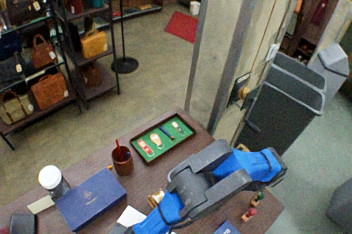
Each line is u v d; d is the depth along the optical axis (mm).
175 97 2394
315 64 2374
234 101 988
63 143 1860
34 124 1951
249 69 884
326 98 2433
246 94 894
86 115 2103
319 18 2682
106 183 689
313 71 1515
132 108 2226
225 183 327
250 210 656
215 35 745
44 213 625
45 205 632
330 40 2322
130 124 2090
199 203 332
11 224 545
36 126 1939
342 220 1494
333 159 2056
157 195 663
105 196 660
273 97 1334
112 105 2226
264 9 643
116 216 664
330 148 2155
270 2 638
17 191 1487
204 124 1071
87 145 1880
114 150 728
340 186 1717
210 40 776
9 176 1555
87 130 1986
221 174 376
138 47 3008
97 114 2127
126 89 2403
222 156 353
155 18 3746
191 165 364
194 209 332
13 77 1388
